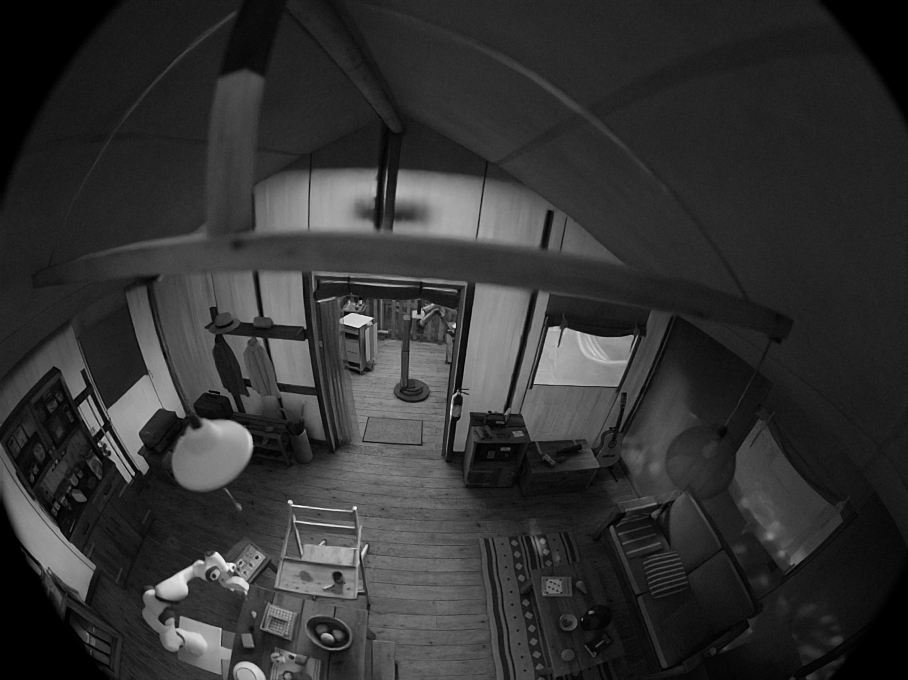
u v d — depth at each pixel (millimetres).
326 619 1064
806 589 576
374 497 2716
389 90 1313
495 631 1633
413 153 1944
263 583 1580
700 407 2316
